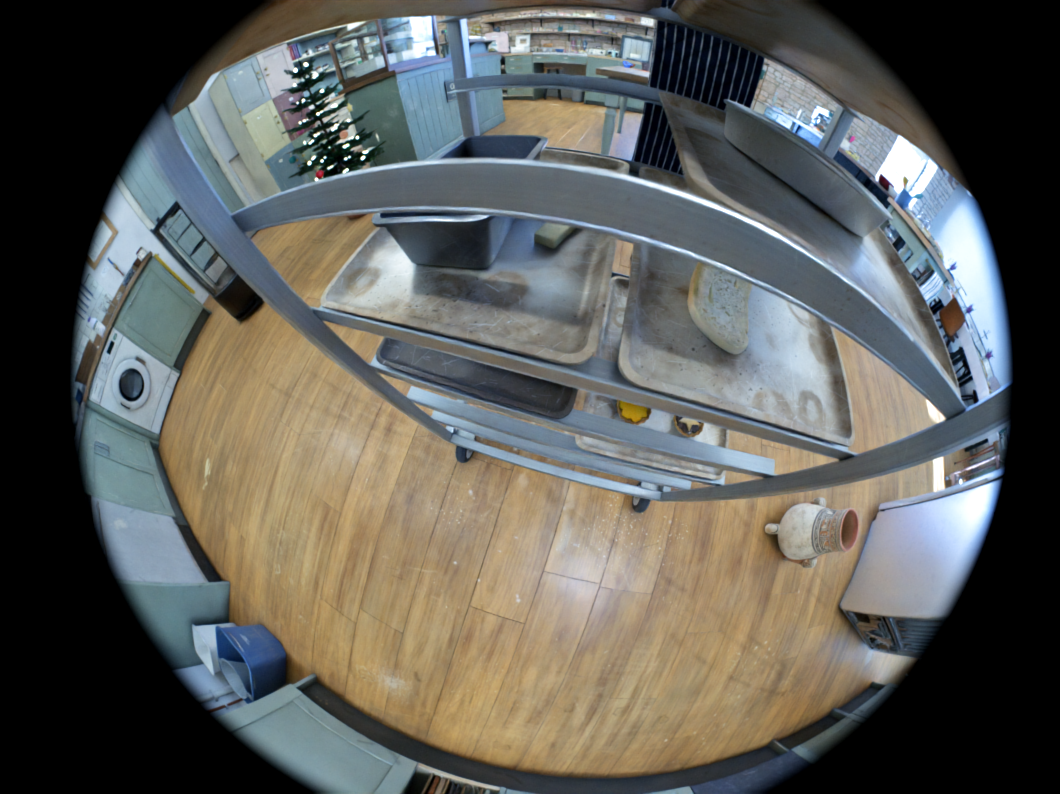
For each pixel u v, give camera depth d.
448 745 0.347
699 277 0.238
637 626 0.601
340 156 1.066
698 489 0.467
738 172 0.119
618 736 0.382
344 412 0.890
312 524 0.705
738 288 0.236
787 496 0.739
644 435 0.323
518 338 0.218
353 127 1.873
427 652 0.552
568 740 0.386
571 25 1.874
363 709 0.377
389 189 0.082
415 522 0.744
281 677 0.325
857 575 0.479
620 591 0.658
